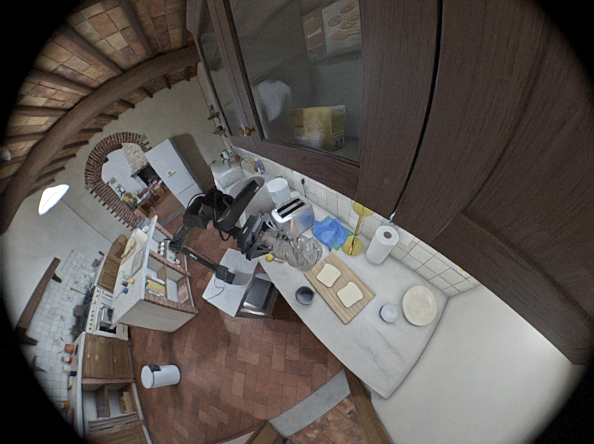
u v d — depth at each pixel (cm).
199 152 267.5
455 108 5.7
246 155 185.5
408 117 9.5
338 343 46.0
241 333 114.3
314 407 58.9
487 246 8.1
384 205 18.8
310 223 89.6
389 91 9.1
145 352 71.0
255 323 122.4
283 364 91.7
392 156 13.5
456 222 10.8
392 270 64.6
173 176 206.0
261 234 94.4
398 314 49.1
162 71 62.8
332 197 84.9
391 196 16.9
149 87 92.2
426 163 10.8
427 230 14.7
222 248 199.3
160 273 119.3
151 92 109.4
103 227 130.4
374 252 61.4
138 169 451.4
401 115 9.9
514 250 5.3
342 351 43.3
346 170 20.8
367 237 80.0
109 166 318.8
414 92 7.5
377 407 22.9
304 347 102.9
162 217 307.6
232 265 96.0
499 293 7.1
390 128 11.7
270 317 120.5
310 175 29.8
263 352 100.4
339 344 45.6
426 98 7.1
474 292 30.4
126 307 50.9
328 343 46.6
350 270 67.7
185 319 114.5
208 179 320.5
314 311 57.5
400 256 64.7
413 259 57.7
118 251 156.0
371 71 8.7
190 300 131.6
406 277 60.2
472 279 32.1
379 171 16.2
